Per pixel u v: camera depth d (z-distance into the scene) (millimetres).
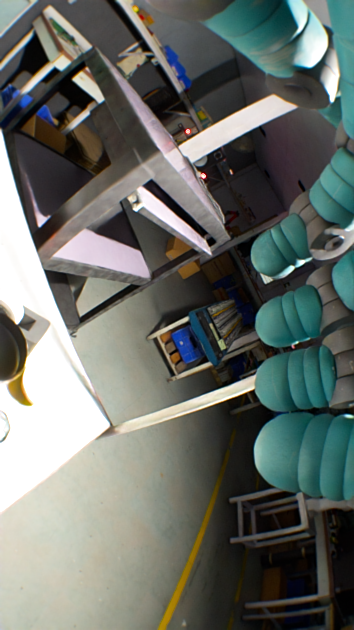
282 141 3194
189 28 1848
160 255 3621
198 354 2358
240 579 1730
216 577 1512
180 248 4411
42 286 464
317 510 1800
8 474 264
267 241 69
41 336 340
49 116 1853
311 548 2018
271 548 2431
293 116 2319
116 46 1816
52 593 665
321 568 1562
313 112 1867
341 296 54
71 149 2275
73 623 628
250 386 378
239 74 2804
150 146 457
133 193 533
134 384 1871
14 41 1251
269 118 1297
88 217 548
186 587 1238
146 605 949
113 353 1817
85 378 468
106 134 558
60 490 996
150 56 2105
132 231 1222
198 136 1380
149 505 1409
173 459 1850
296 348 5827
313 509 1792
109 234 1006
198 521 1717
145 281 1135
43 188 725
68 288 1379
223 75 2754
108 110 557
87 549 926
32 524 797
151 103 2633
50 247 584
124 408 1659
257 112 1248
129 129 476
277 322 66
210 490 2074
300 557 2015
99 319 1839
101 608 770
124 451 1472
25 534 747
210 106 3350
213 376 3355
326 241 61
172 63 2031
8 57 1310
